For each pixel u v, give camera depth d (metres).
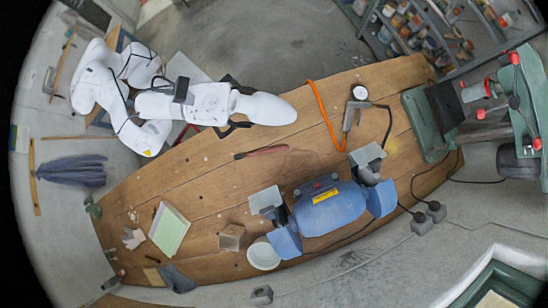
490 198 0.300
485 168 0.445
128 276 0.572
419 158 0.601
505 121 0.373
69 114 0.530
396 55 1.280
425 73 0.615
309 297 0.390
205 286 0.583
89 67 0.160
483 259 0.172
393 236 0.501
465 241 0.262
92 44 0.162
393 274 0.337
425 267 0.290
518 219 0.138
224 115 0.348
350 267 0.459
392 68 0.615
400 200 0.595
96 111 0.734
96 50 0.182
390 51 1.292
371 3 1.019
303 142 0.603
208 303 0.447
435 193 0.585
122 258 0.577
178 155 0.601
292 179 0.598
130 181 0.596
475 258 0.191
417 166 0.600
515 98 0.134
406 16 0.980
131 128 0.258
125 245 0.582
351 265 0.467
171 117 0.324
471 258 0.202
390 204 0.376
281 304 0.391
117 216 0.591
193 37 1.532
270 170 0.599
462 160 0.600
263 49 1.519
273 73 1.509
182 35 1.535
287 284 0.489
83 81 0.158
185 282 0.573
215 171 0.599
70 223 0.379
